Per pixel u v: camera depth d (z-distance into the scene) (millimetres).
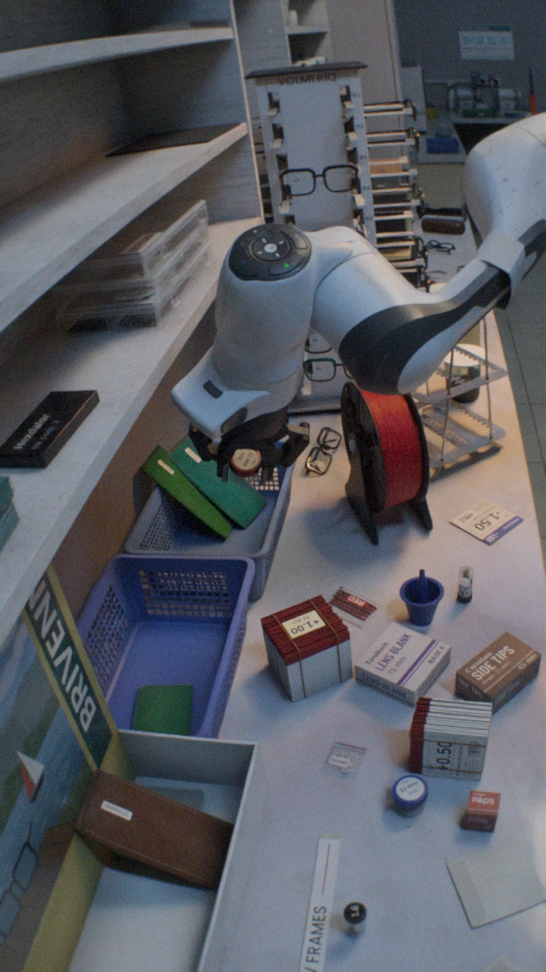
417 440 1067
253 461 904
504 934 617
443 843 723
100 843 645
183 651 1022
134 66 1061
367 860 722
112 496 1110
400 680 888
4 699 550
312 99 1203
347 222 1327
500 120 4669
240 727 903
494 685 845
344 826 763
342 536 1190
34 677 598
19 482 580
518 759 796
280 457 880
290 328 658
